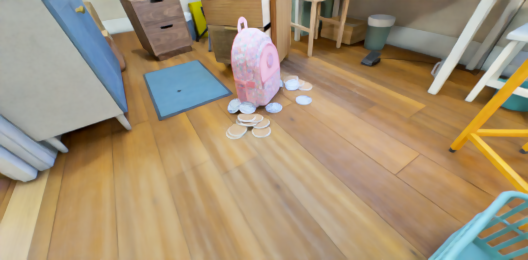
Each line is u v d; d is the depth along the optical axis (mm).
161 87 1467
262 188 798
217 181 834
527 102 1028
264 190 791
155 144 1021
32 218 750
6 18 667
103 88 928
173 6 1730
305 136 1012
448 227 655
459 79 1359
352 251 616
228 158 926
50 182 872
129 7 1611
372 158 885
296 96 1298
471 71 1434
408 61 1609
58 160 970
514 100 1056
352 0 2051
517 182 628
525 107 1050
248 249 635
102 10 2513
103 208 767
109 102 974
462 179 785
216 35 1454
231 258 618
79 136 1099
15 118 817
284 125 1085
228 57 1554
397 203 725
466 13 1403
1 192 845
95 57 963
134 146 1018
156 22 1694
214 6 1243
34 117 849
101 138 1078
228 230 682
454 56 1077
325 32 2109
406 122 1054
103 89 931
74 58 816
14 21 680
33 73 774
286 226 683
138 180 857
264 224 691
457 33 1486
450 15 1477
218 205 753
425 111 1116
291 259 608
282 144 977
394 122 1059
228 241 656
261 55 1024
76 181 869
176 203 767
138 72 1705
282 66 1654
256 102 1183
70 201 797
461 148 903
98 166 928
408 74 1446
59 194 826
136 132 1101
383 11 1848
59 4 791
